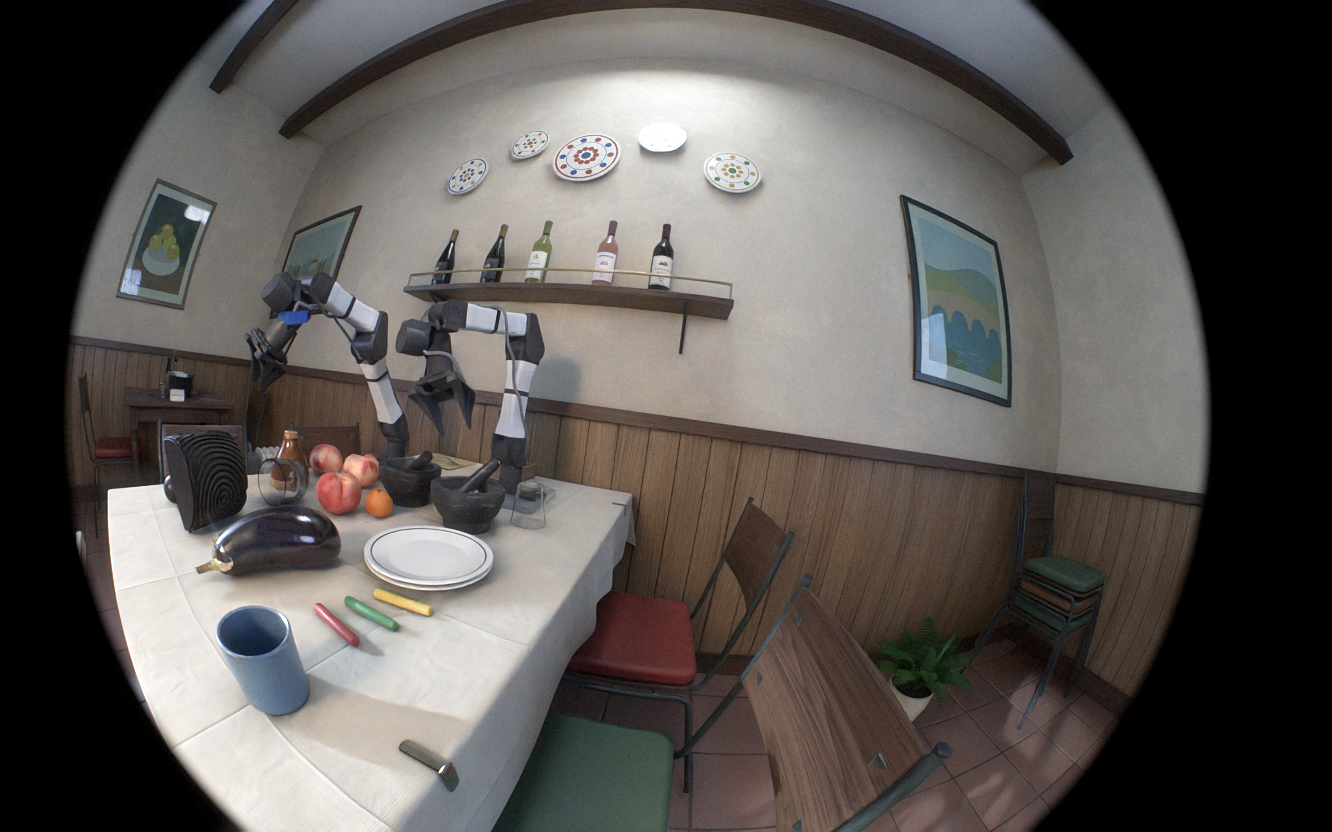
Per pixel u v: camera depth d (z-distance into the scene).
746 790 0.545
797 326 1.141
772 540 0.714
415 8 0.625
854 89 1.081
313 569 0.292
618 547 0.910
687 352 1.187
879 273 1.098
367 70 0.886
